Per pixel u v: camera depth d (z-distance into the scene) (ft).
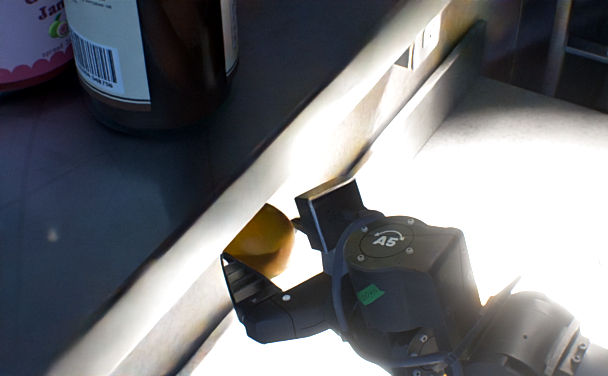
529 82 6.523
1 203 1.258
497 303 2.101
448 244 2.067
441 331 2.090
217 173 1.297
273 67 1.473
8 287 1.152
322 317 2.410
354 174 4.190
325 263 2.416
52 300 1.137
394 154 4.501
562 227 4.416
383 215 2.219
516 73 6.153
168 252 1.207
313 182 3.953
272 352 3.910
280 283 3.849
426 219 4.460
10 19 1.328
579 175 4.672
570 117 4.997
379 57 1.587
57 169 1.306
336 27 1.551
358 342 2.302
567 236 4.374
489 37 5.392
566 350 2.037
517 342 2.032
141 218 1.236
